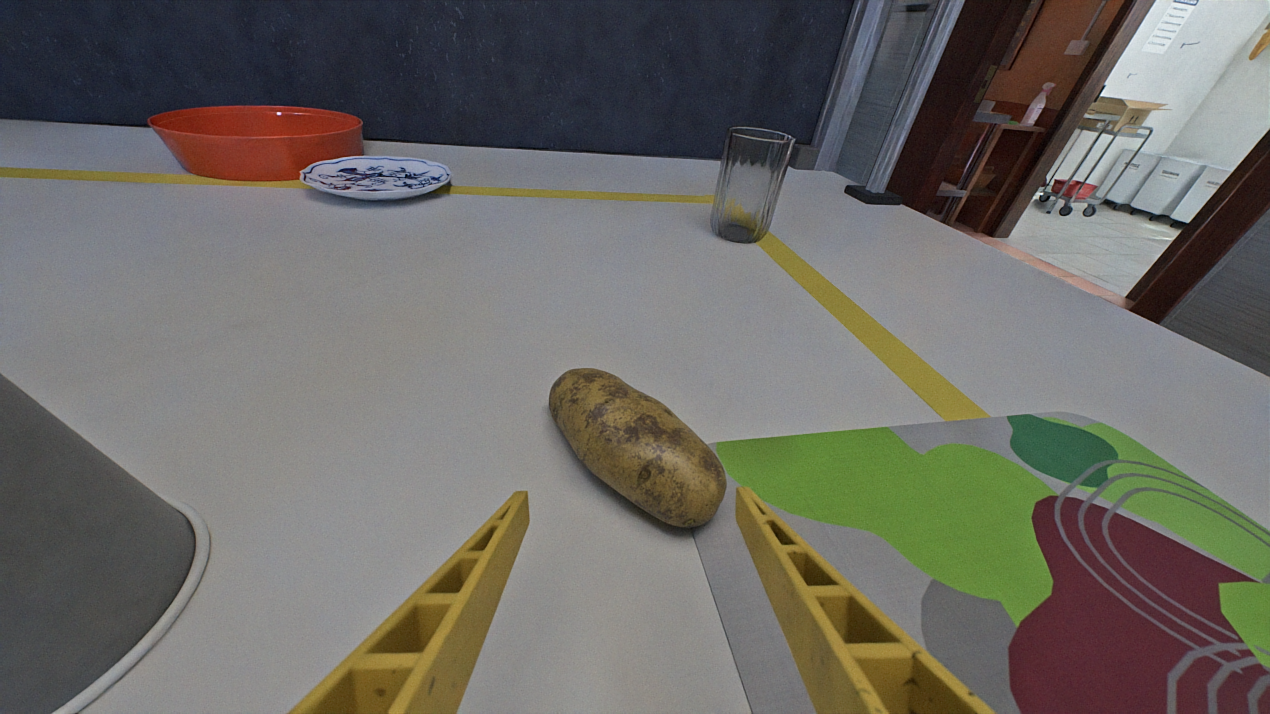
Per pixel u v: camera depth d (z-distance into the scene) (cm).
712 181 66.3
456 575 9.9
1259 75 431.7
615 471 17.4
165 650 13.3
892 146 61.4
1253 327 89.7
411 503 18.0
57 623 11.4
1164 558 19.2
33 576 10.9
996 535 19.3
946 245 52.0
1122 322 39.0
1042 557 18.6
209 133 53.9
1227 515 21.5
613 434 18.0
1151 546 19.6
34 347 23.4
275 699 12.6
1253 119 436.5
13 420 10.9
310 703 6.3
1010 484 21.8
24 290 27.4
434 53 62.3
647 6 64.4
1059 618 16.5
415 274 33.9
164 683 12.6
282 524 16.8
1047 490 21.7
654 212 51.7
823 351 30.5
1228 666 15.7
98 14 54.4
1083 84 298.9
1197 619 17.0
